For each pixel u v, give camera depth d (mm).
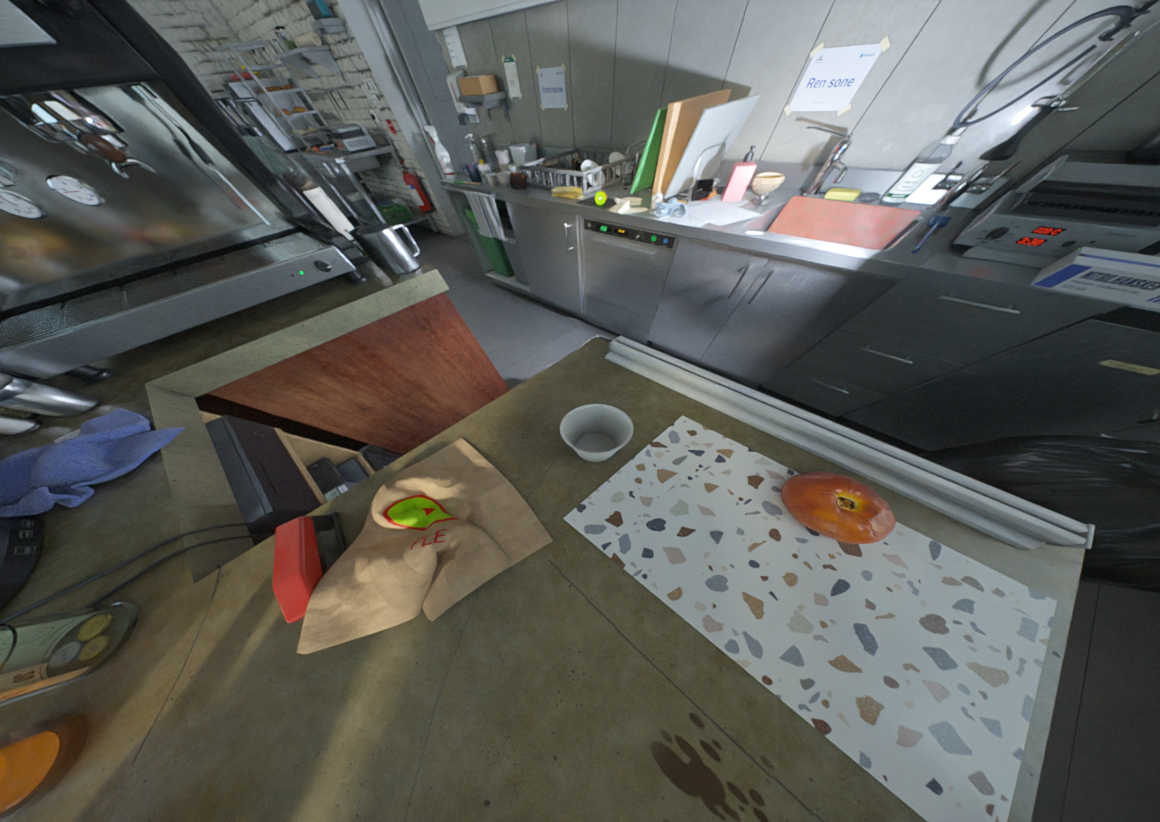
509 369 1795
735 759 192
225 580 290
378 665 238
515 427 380
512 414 395
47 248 475
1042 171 691
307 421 777
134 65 362
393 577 245
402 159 2687
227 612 272
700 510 293
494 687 224
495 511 304
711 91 1072
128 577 300
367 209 3250
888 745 190
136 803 202
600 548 278
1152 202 566
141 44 359
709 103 983
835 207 981
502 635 244
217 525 364
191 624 268
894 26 765
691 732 201
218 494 407
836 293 894
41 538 336
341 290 671
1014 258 691
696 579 256
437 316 804
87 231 487
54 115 359
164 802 201
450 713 217
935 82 791
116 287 543
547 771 196
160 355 561
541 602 256
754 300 1080
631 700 213
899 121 875
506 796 190
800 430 319
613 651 231
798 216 1052
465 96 1584
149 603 282
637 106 1248
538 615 250
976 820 170
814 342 1066
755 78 982
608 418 307
